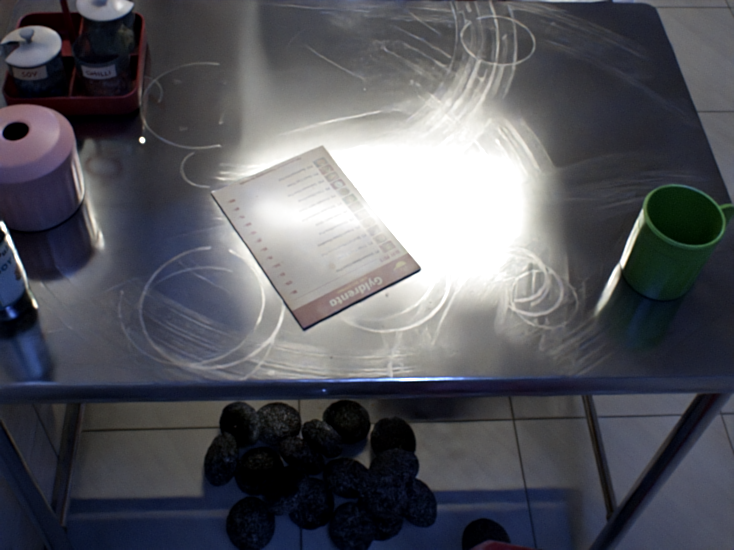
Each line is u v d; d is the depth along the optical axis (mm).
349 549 1514
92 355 921
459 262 1015
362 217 1044
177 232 1022
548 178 1100
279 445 1646
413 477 1559
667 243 924
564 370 936
